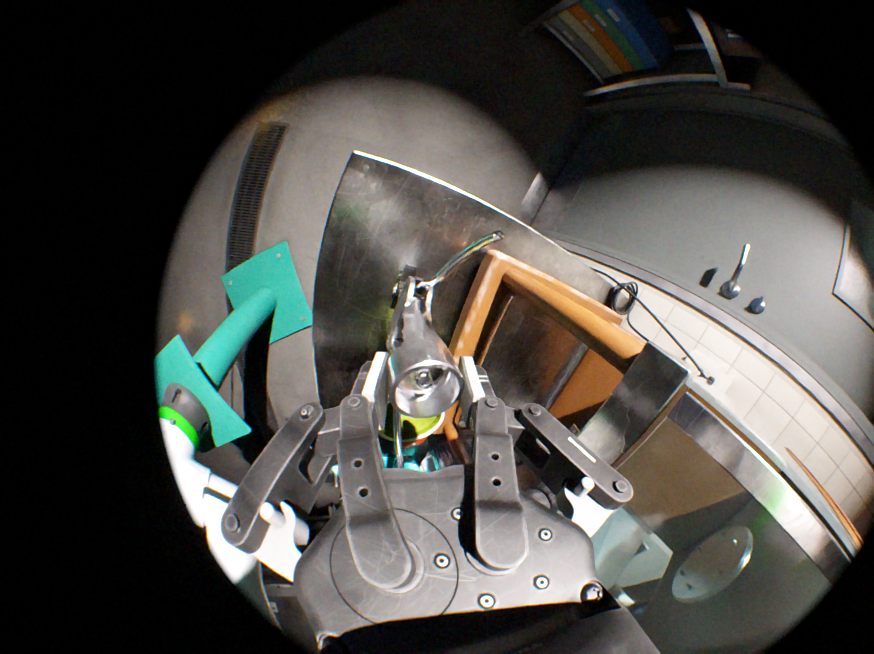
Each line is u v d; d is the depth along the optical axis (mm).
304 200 376
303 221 420
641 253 612
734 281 369
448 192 176
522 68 419
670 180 514
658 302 492
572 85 557
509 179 825
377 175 124
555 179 926
